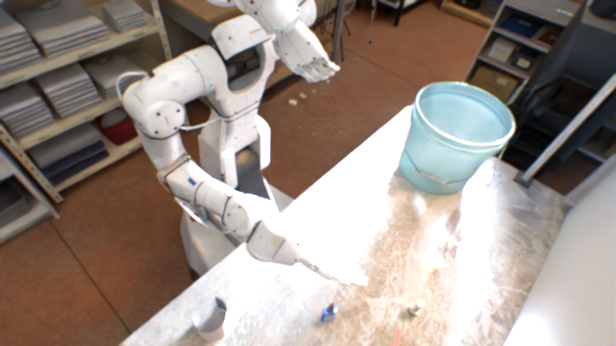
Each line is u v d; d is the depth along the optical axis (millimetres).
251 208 767
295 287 954
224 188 860
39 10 1604
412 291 970
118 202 1968
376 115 2633
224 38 720
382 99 2769
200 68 746
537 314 839
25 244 1765
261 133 1090
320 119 2557
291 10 625
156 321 871
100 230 1846
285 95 2714
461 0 3778
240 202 778
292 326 887
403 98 2797
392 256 1036
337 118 2578
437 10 3919
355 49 3240
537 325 796
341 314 915
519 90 2529
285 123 2502
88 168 1961
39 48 1529
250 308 908
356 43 3313
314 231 1073
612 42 1593
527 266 1047
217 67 770
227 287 940
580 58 1702
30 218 1766
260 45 848
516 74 2438
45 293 1616
